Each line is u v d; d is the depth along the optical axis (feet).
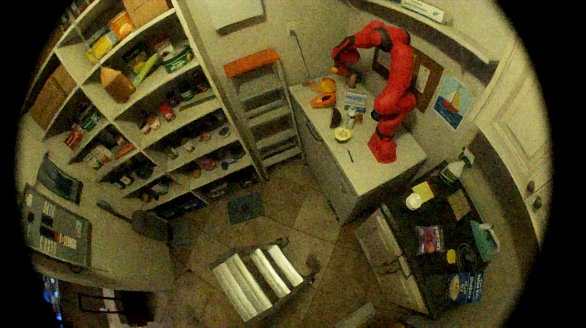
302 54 4.318
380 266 3.621
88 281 1.889
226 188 5.998
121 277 2.968
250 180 6.248
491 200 1.736
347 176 3.244
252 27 3.302
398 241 2.386
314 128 4.048
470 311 1.687
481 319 1.173
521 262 0.850
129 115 3.077
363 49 3.889
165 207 6.468
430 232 2.137
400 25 2.384
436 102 2.545
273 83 4.296
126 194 4.119
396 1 1.796
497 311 0.923
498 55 0.865
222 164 5.334
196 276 5.151
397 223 2.452
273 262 5.161
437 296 1.684
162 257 5.208
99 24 1.509
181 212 6.207
